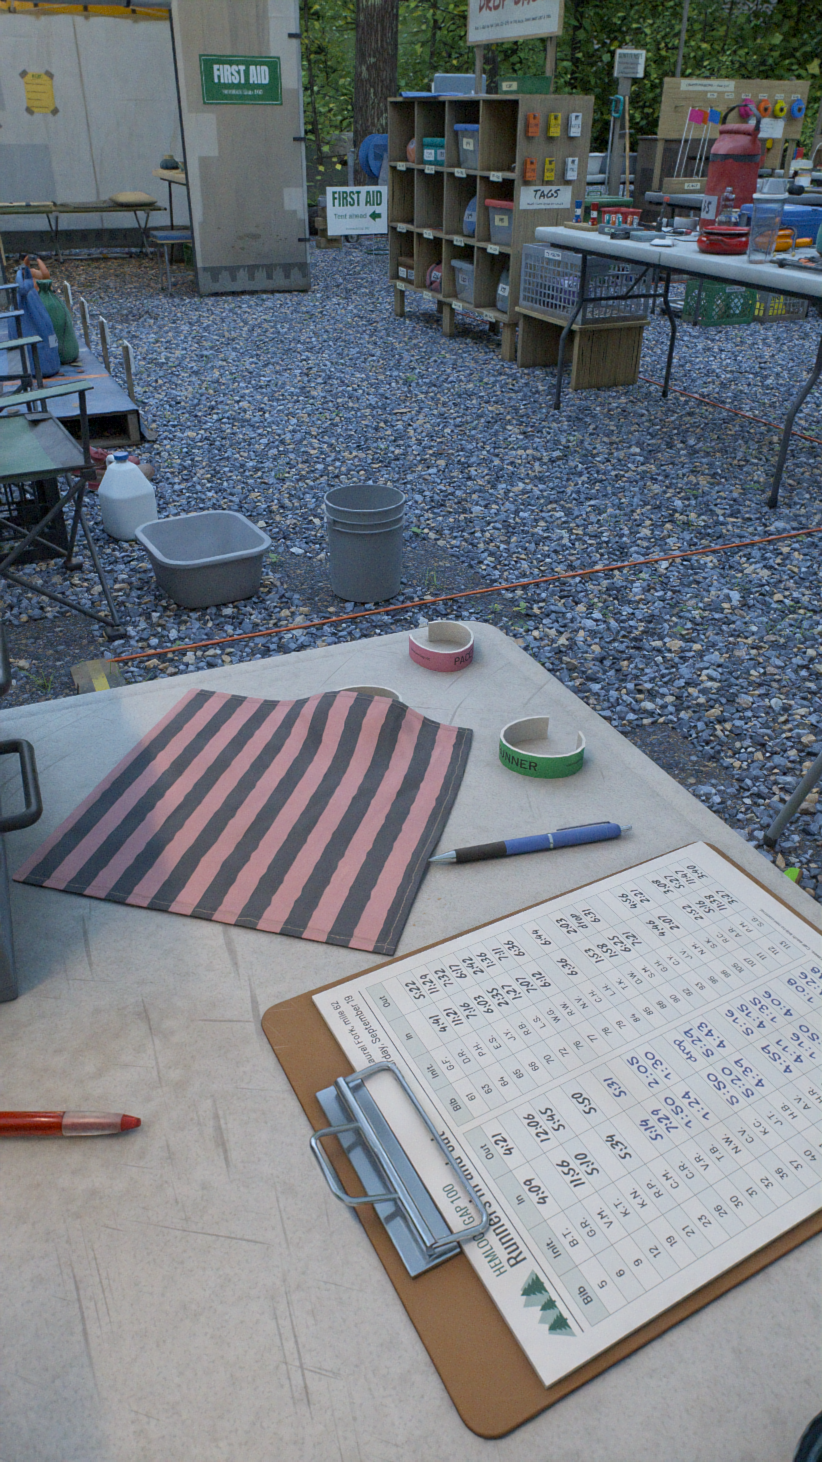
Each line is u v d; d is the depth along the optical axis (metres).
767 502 3.448
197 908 0.587
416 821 0.662
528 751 0.740
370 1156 0.444
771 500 3.380
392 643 0.891
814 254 3.480
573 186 5.015
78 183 9.066
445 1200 0.426
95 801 0.678
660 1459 0.350
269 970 0.548
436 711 0.788
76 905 0.592
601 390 4.855
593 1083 0.478
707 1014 0.516
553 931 0.567
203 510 3.330
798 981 0.536
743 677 2.377
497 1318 0.387
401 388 4.848
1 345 2.556
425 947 0.560
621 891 0.597
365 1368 0.375
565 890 0.607
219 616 2.629
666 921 0.575
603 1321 0.384
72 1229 0.420
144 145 9.124
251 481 3.583
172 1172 0.443
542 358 5.267
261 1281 0.402
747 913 0.581
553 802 0.685
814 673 2.382
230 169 6.788
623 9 31.791
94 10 8.477
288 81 6.673
